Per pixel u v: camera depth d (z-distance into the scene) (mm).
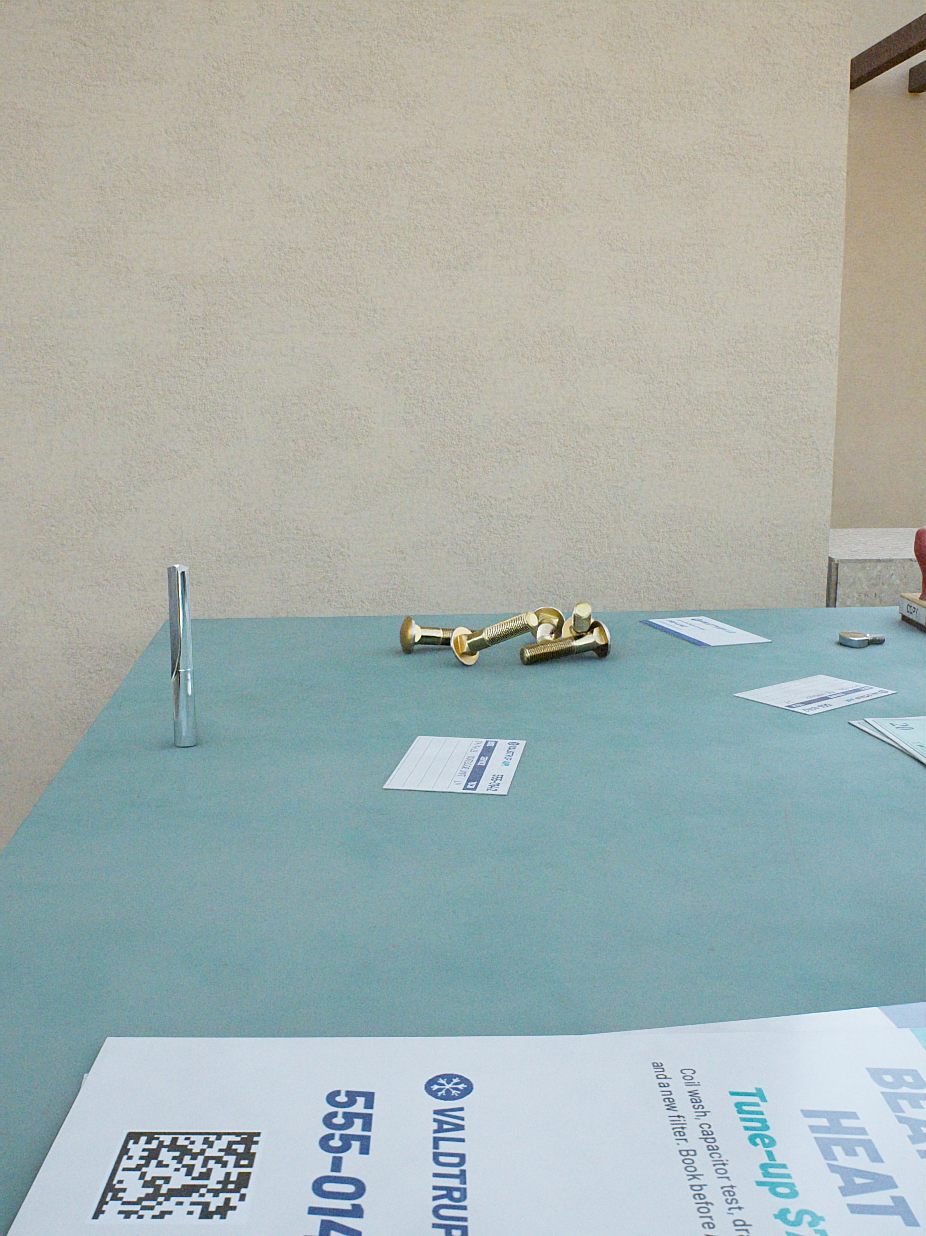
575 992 323
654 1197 235
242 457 880
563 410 899
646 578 929
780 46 869
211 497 882
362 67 840
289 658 723
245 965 337
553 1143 253
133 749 539
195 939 353
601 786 492
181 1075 278
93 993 320
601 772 510
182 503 881
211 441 875
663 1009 314
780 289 901
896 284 7192
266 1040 294
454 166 859
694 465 918
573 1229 226
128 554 883
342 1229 226
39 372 853
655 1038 295
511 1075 279
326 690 647
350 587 905
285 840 432
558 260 879
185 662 536
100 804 468
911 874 401
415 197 860
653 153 873
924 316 7245
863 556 958
